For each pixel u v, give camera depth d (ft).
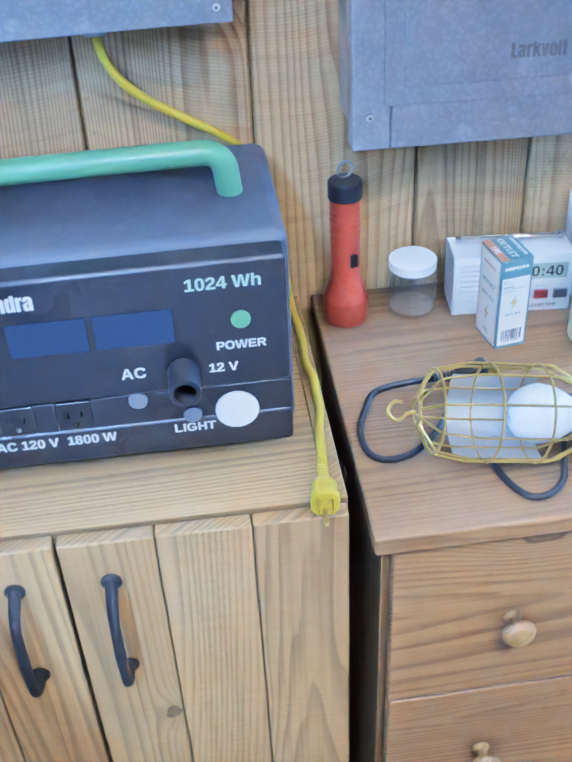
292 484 3.341
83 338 3.097
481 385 3.413
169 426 3.343
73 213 3.209
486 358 3.832
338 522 3.254
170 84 3.635
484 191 4.053
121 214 3.190
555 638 3.591
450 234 4.152
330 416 4.314
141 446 3.378
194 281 3.030
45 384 3.183
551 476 3.321
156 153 3.144
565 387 3.679
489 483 3.308
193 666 3.595
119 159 3.136
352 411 3.620
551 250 3.940
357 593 4.039
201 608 3.417
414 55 3.277
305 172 3.910
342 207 3.735
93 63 3.554
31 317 3.033
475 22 3.234
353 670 4.467
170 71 3.607
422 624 3.447
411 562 3.254
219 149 3.167
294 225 4.041
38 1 3.056
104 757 3.861
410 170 3.958
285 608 3.469
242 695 3.729
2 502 3.323
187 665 3.588
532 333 3.947
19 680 3.530
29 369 3.142
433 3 3.182
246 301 3.094
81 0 3.071
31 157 3.128
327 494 3.177
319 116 3.780
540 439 3.167
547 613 3.500
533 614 3.493
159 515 3.252
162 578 3.311
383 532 3.158
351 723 4.787
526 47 3.304
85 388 3.211
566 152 3.991
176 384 3.099
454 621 3.459
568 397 3.277
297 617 3.505
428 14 3.201
